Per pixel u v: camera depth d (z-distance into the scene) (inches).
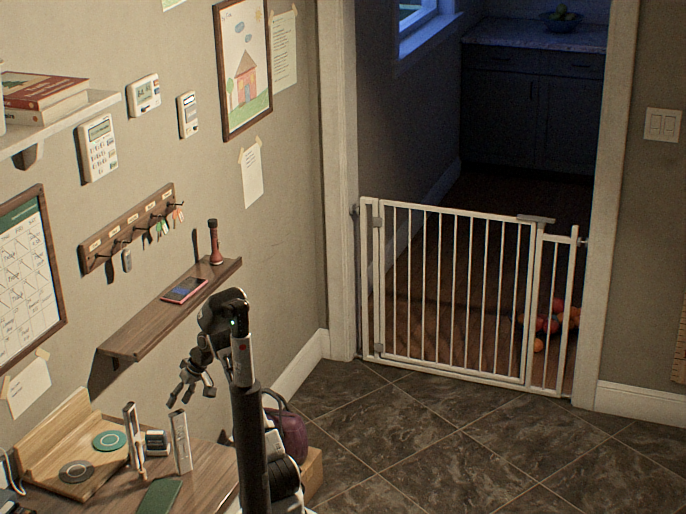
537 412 141.99
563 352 140.96
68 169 87.40
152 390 108.01
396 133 180.60
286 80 129.95
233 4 111.25
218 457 87.82
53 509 81.41
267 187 129.49
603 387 139.61
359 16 152.89
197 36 105.86
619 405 139.62
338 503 124.75
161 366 109.20
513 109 219.34
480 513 122.07
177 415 82.70
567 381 149.27
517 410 142.65
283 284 139.69
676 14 113.27
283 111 130.72
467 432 138.08
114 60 91.63
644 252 128.36
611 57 118.31
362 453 134.35
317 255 150.04
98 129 89.13
